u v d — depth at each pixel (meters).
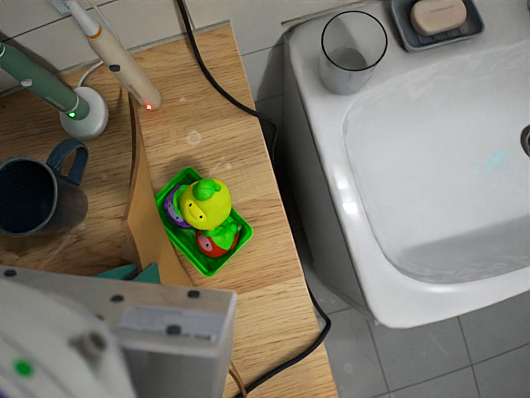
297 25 0.588
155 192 0.500
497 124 0.672
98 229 0.497
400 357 1.304
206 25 0.527
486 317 1.307
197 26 0.524
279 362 0.464
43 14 0.415
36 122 0.522
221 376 0.157
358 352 1.312
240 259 0.483
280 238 0.484
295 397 0.457
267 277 0.478
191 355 0.143
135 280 0.229
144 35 0.511
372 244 0.518
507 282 0.502
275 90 0.797
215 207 0.389
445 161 0.666
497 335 1.296
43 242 0.498
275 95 0.821
